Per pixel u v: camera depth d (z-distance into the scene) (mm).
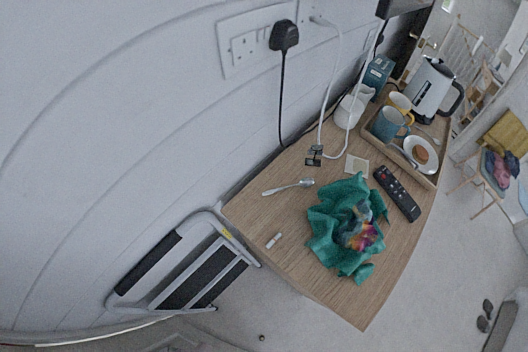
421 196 491
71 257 196
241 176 522
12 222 91
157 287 533
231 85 284
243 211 470
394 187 481
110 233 253
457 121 1846
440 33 2671
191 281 553
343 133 586
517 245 1050
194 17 164
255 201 482
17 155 84
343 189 450
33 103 82
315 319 993
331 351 885
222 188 480
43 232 139
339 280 396
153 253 372
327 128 593
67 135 130
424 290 1026
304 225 456
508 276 914
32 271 127
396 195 470
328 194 475
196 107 260
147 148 234
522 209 1255
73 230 187
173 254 486
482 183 1290
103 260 266
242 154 451
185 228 408
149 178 268
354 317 354
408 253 418
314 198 488
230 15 194
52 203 142
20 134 81
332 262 412
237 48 231
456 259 1105
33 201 116
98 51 113
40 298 144
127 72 151
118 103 164
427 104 556
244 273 1125
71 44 87
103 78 134
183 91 225
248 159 491
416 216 442
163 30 151
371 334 920
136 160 229
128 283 336
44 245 144
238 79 286
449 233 1213
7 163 75
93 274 256
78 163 157
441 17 2386
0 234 73
